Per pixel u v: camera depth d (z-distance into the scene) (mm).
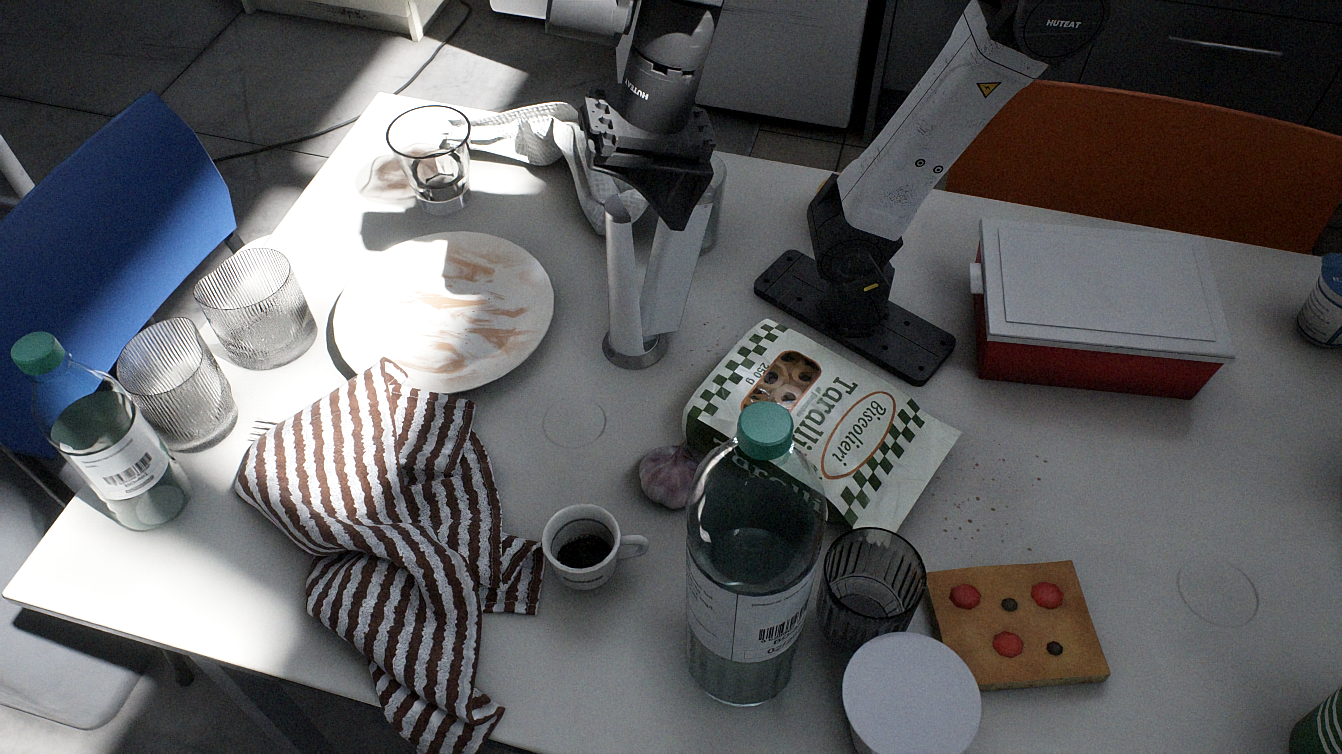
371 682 774
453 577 782
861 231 858
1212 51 1922
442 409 903
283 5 2633
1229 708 755
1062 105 1140
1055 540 843
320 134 2340
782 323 994
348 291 995
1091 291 913
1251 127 1093
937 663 702
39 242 1044
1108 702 758
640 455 900
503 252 1032
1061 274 927
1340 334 946
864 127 2277
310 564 836
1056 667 753
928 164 815
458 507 862
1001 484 877
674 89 736
